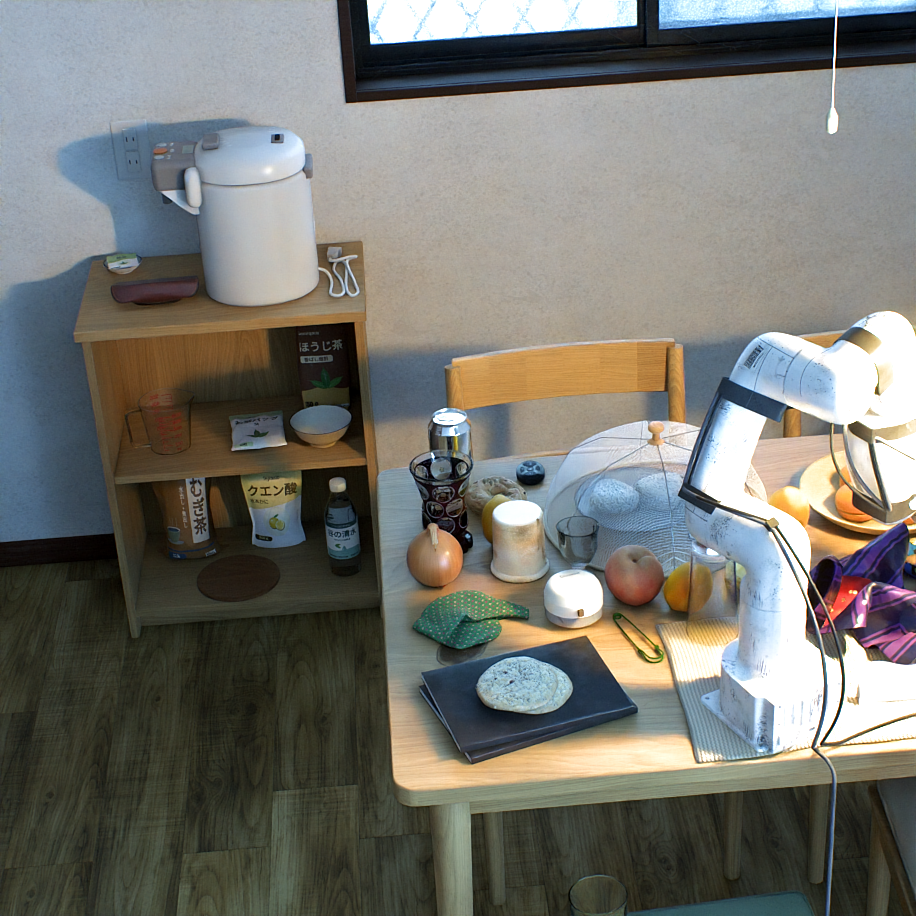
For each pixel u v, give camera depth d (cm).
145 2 356.5
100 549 413.0
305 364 382.7
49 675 377.2
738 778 233.3
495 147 375.2
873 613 251.3
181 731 359.1
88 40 359.3
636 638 256.2
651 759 233.5
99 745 356.6
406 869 322.3
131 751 354.5
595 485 284.5
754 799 333.6
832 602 253.3
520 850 325.0
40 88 363.1
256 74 364.7
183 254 380.0
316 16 360.0
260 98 367.1
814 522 279.6
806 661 235.8
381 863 324.0
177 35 360.0
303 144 352.5
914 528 270.5
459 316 392.5
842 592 257.0
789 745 233.4
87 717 364.4
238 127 358.4
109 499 371.1
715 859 320.6
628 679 248.2
